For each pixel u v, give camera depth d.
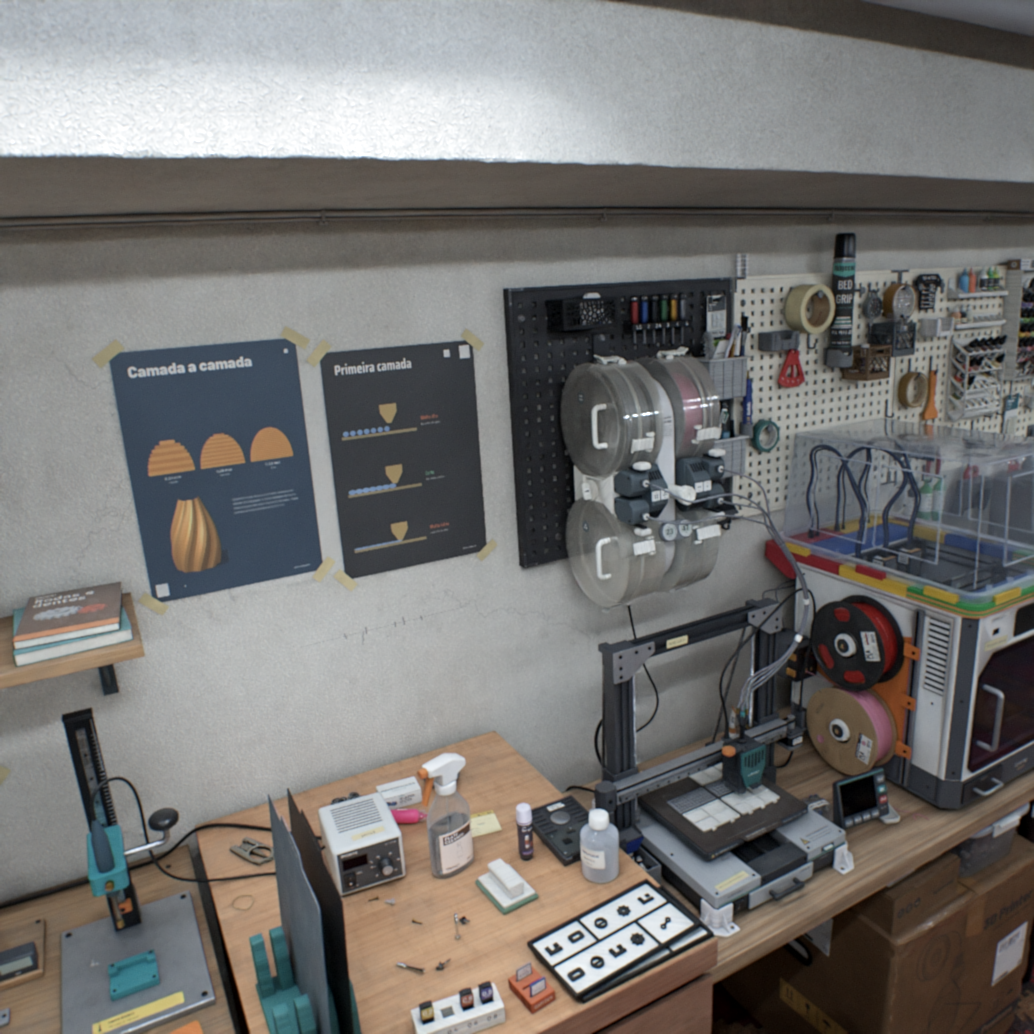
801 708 1.738
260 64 0.848
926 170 1.360
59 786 1.362
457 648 1.681
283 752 1.546
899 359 2.115
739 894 1.438
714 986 2.180
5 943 1.239
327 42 0.875
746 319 1.748
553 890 1.252
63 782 1.364
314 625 1.523
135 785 1.424
